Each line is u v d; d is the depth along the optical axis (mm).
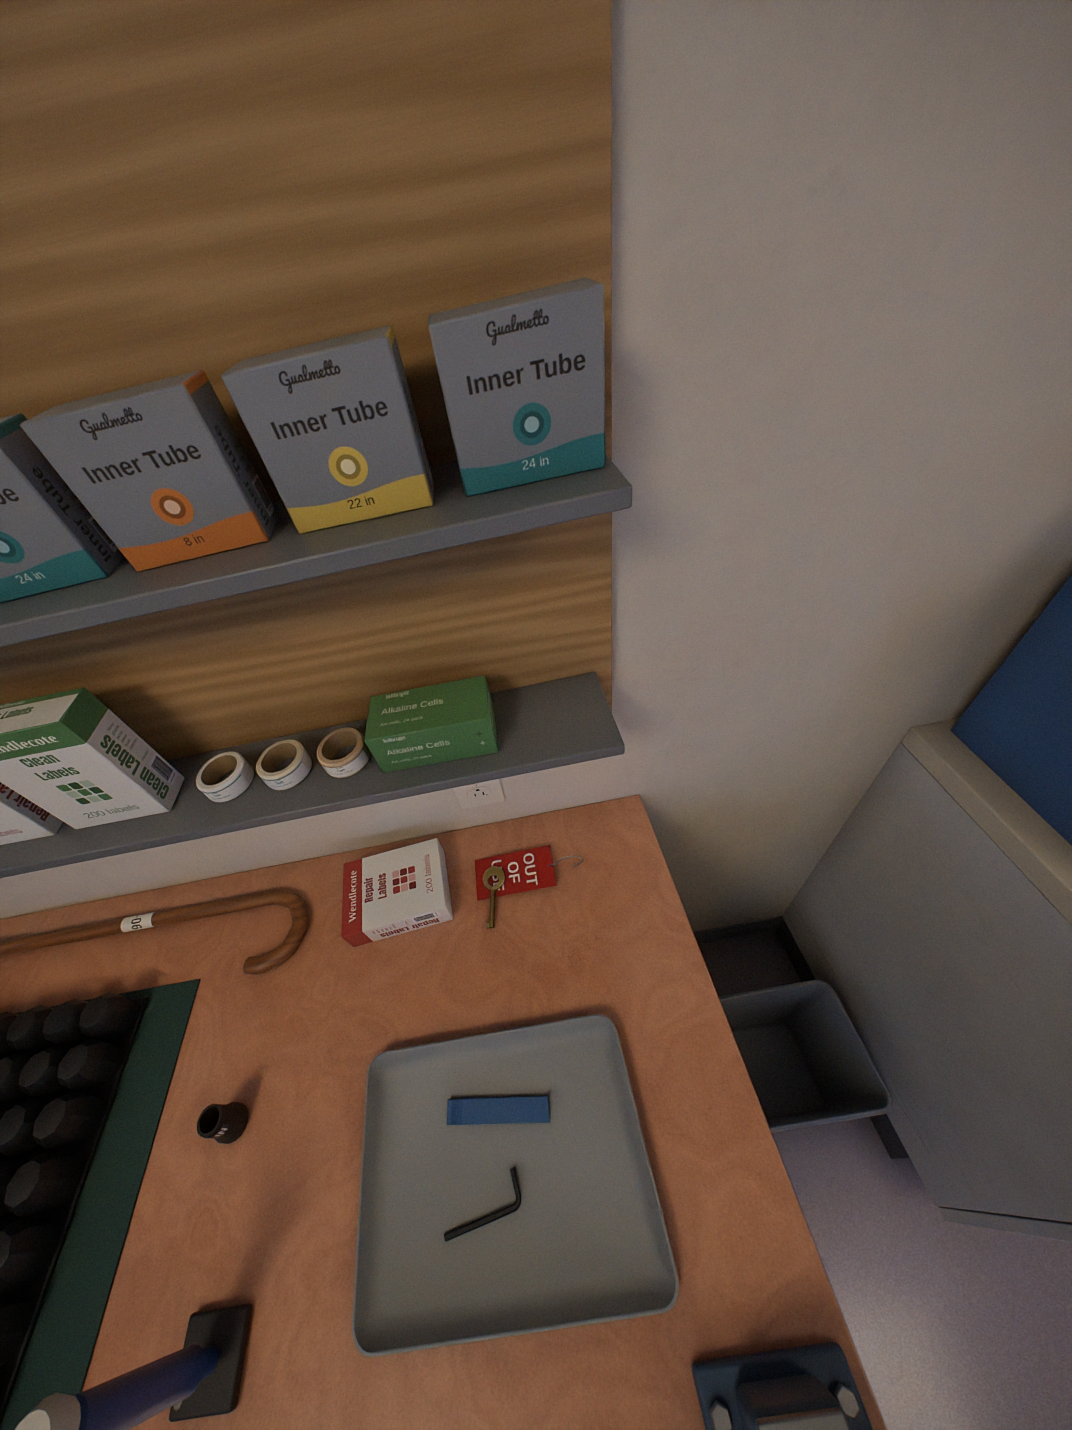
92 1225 531
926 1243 947
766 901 1210
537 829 773
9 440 282
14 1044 626
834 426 411
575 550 445
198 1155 560
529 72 249
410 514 320
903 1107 949
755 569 504
